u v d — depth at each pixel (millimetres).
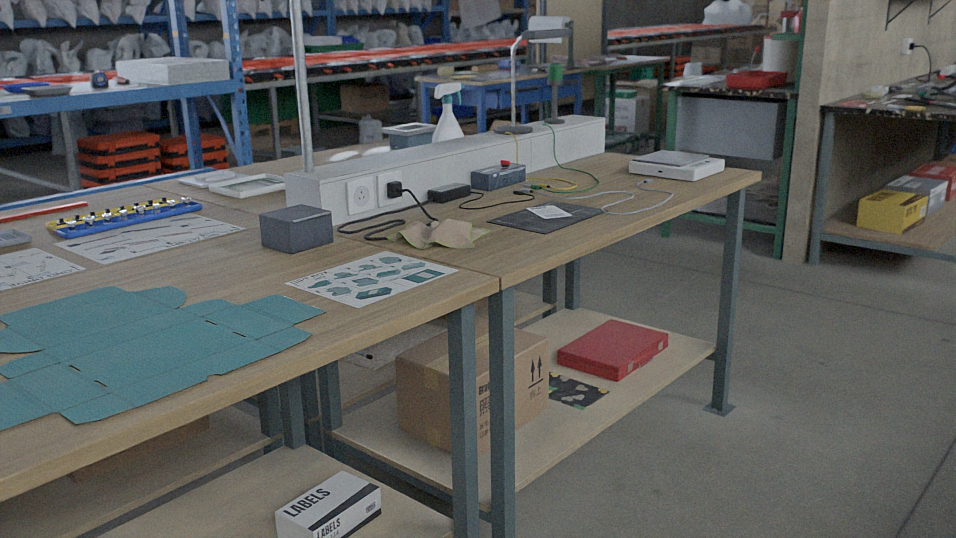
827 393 2876
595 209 2126
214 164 6041
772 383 2955
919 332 3368
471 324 1648
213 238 1938
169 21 8293
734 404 2811
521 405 2221
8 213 2197
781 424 2677
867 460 2465
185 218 2114
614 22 15604
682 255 4394
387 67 6995
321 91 8688
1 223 2099
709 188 2339
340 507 1789
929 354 3166
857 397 2844
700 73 8747
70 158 5225
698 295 3817
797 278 4017
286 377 1276
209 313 1470
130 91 3597
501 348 1747
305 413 2307
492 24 11955
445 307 1530
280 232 1808
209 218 2111
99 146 5393
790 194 4144
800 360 3134
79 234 1966
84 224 2028
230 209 2199
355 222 2042
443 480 2008
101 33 8500
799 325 3458
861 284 3921
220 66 3926
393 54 7872
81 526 1857
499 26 12068
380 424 2273
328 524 1744
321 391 2228
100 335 1381
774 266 4196
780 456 2494
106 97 3524
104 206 2254
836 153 4281
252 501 1938
